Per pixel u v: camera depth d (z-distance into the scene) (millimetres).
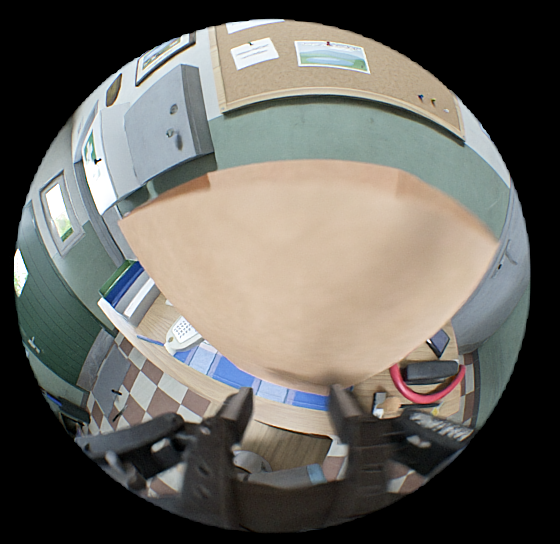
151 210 58
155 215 59
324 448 205
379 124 171
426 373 148
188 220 55
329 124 216
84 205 678
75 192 516
